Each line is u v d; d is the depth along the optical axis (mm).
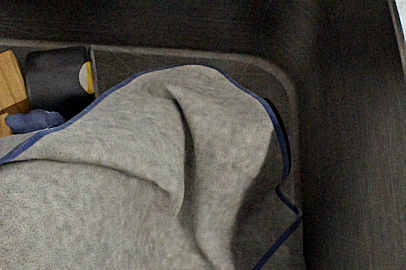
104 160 284
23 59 445
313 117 384
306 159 390
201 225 343
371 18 286
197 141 346
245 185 349
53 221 259
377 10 277
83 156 278
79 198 274
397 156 236
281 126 351
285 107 431
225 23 429
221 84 388
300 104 425
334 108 337
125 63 447
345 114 314
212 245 343
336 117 331
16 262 241
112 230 298
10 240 244
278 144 344
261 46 445
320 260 327
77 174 280
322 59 375
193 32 439
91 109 331
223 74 402
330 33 361
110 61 448
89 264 282
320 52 382
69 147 275
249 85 441
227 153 337
